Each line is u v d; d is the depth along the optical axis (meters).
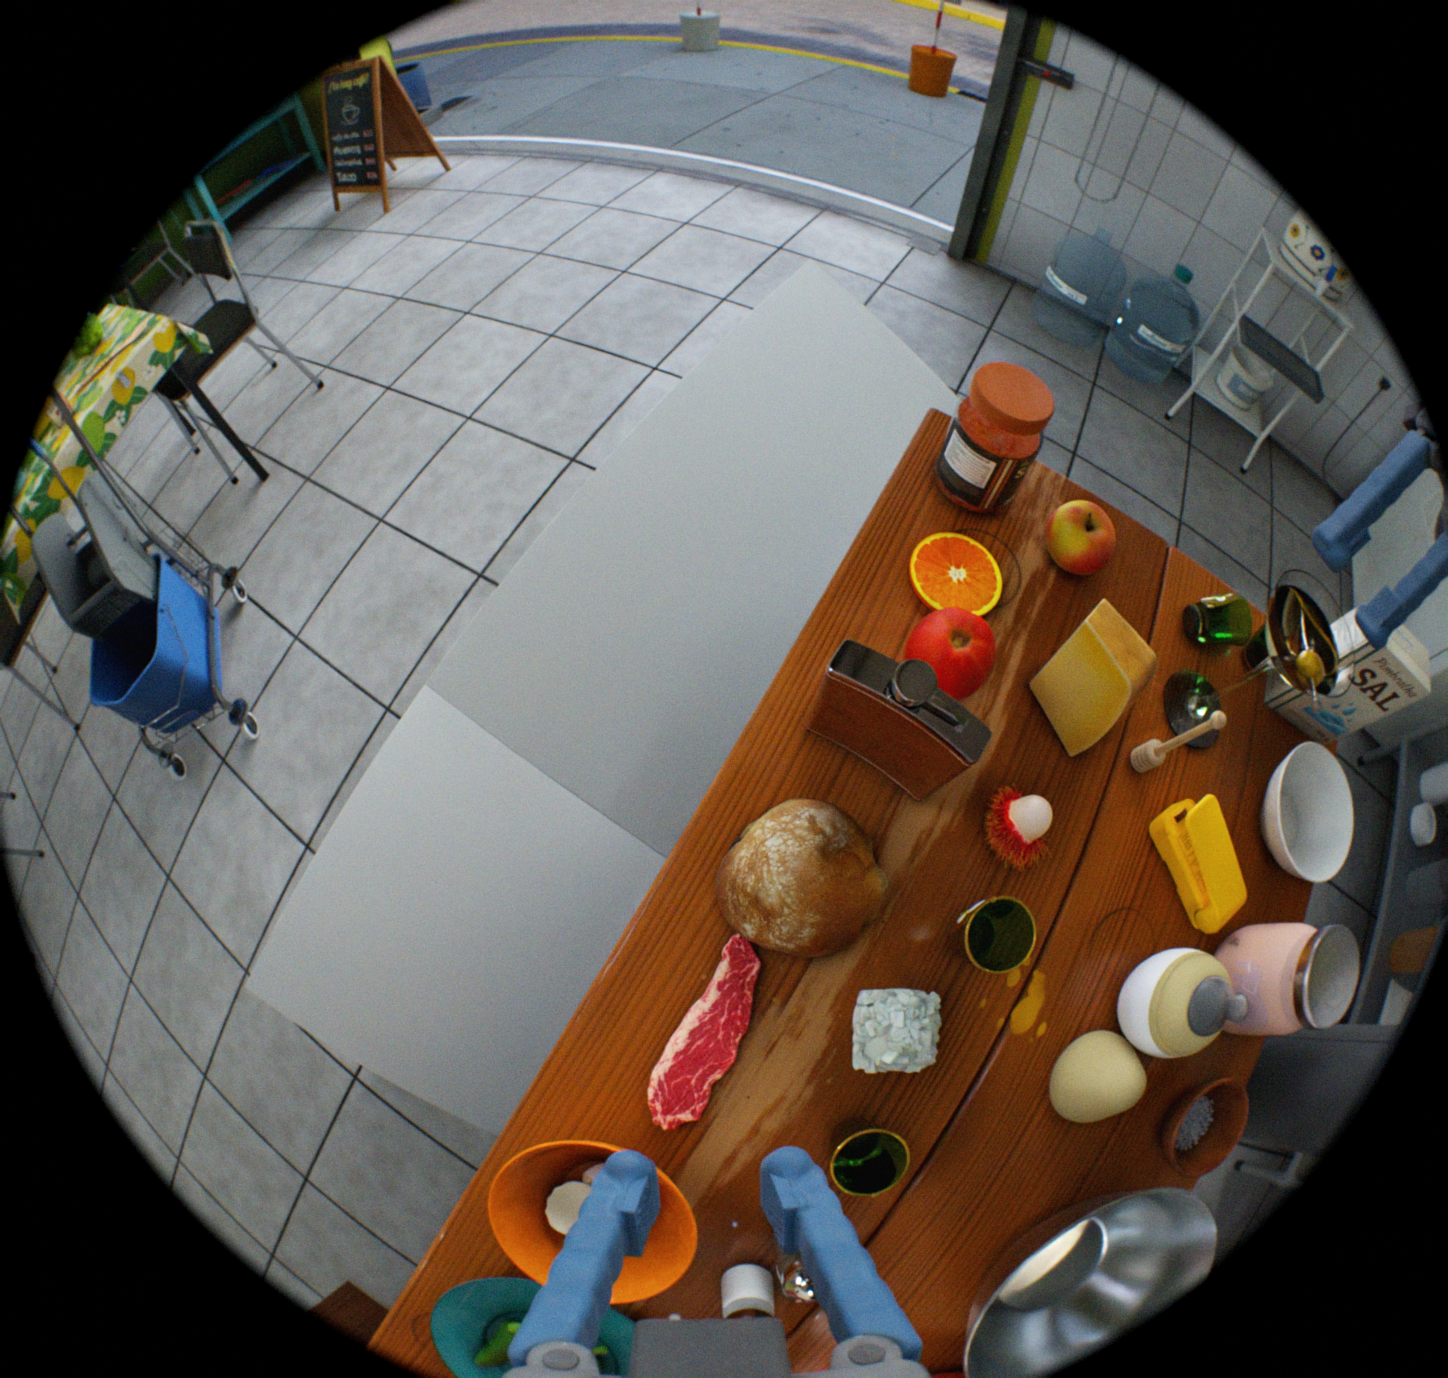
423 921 0.579
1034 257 1.901
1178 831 0.416
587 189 2.218
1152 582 0.511
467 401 1.774
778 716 0.469
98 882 1.267
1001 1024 0.397
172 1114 1.058
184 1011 1.176
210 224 1.056
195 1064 1.128
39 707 1.445
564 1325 0.113
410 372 1.833
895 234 2.093
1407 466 0.219
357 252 2.151
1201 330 1.670
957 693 0.433
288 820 1.366
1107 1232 0.327
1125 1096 0.321
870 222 2.118
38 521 0.891
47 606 1.587
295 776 1.402
